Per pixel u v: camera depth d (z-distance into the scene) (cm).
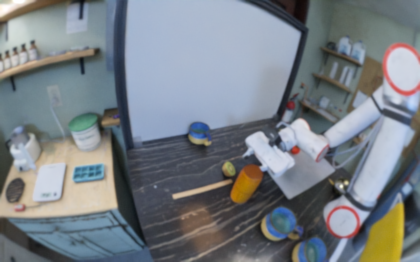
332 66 134.0
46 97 46.3
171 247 31.1
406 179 40.9
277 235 31.2
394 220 11.3
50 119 52.0
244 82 76.8
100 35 48.5
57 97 49.7
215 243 33.7
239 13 53.4
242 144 75.8
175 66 55.6
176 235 34.5
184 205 43.6
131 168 52.4
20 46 25.9
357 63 98.3
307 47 121.3
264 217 41.8
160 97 59.8
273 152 49.4
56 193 32.8
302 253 24.5
